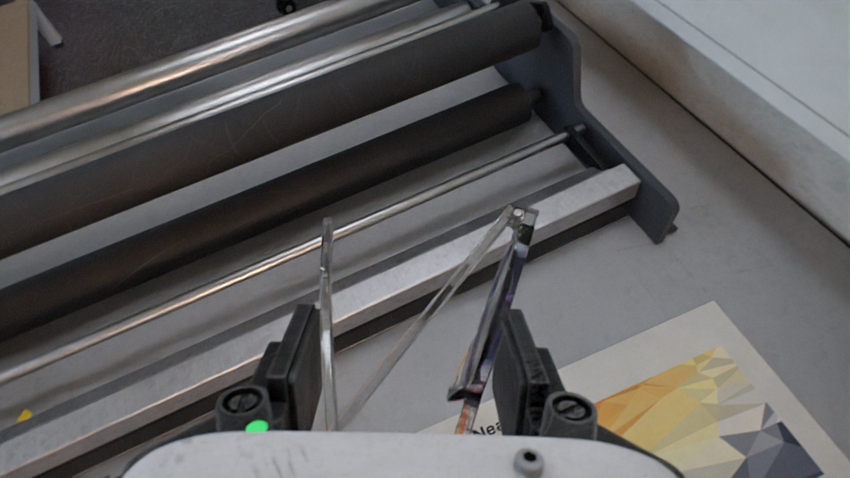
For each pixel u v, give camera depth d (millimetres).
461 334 390
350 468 86
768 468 319
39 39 2361
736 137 463
